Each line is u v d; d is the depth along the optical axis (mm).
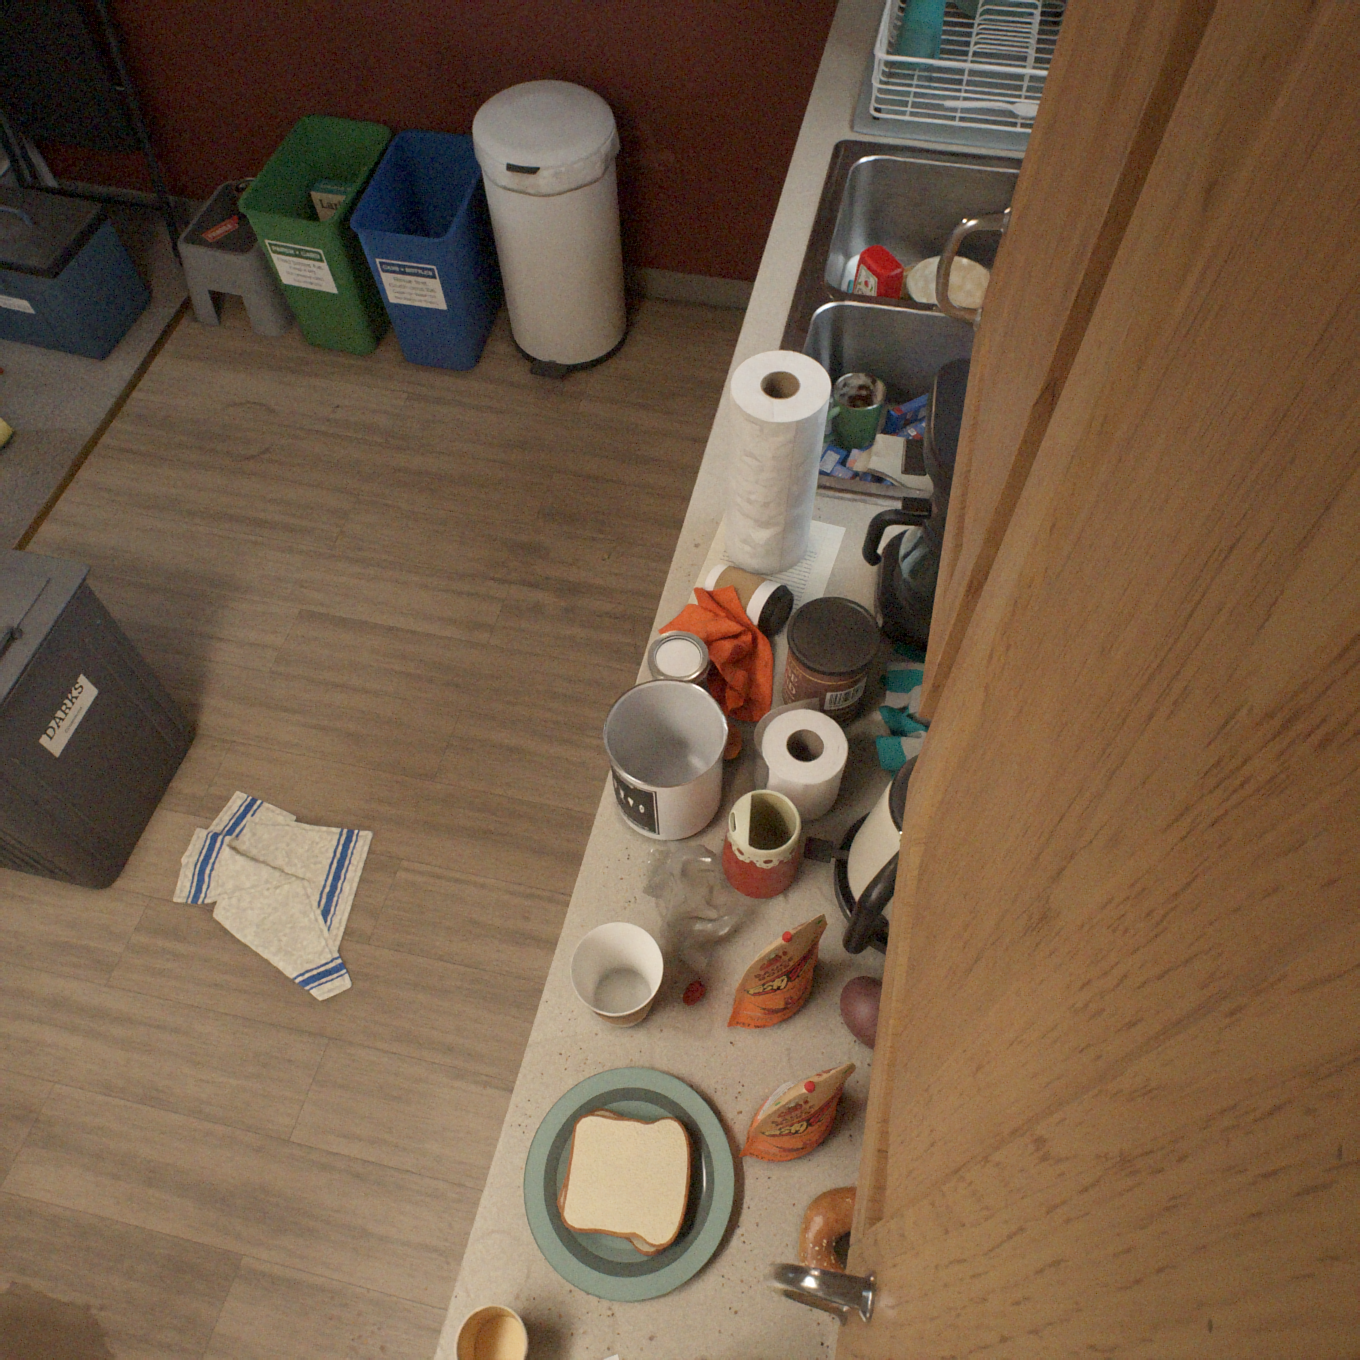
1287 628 182
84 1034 2049
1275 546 194
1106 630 299
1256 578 200
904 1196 503
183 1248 1861
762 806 1174
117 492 2742
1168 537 260
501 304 3080
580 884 1214
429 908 2158
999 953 357
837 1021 1131
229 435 2837
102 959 2122
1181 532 250
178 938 2140
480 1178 1904
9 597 1872
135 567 2618
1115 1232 205
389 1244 1855
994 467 624
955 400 1148
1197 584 232
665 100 2613
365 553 2629
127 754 2146
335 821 2261
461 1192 1893
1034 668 390
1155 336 340
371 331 2940
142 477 2767
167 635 2514
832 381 1822
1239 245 252
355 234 2743
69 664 1925
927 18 1907
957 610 670
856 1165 1061
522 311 2815
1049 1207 248
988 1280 291
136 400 2907
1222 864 199
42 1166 1934
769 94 2543
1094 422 379
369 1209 1884
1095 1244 214
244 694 2427
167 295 3120
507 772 2310
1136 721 255
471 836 2235
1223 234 267
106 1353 1788
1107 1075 228
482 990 2071
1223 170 295
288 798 2291
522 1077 1110
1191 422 261
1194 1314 166
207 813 2278
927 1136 454
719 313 3043
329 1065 2008
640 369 2937
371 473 2762
